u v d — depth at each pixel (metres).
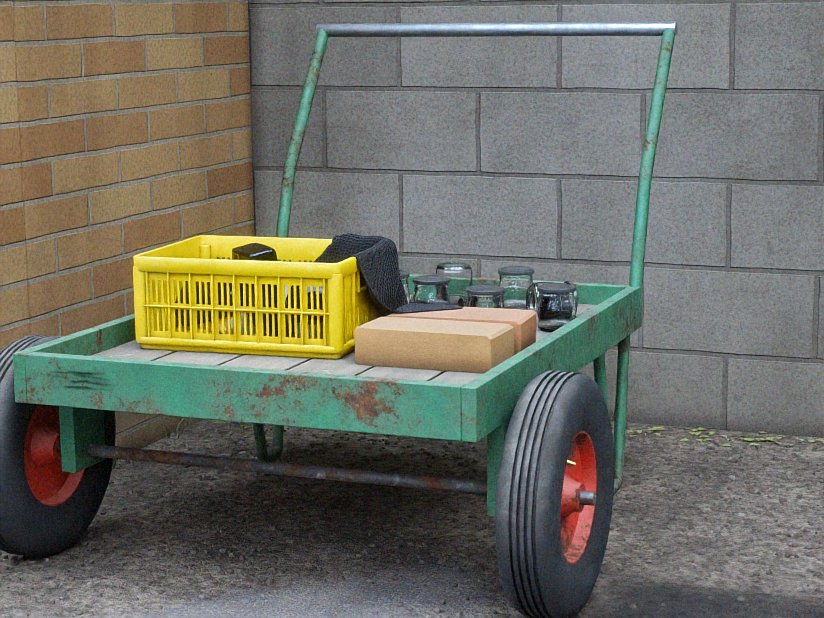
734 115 3.908
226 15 4.199
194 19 4.054
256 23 4.305
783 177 3.891
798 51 3.833
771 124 3.881
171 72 3.969
